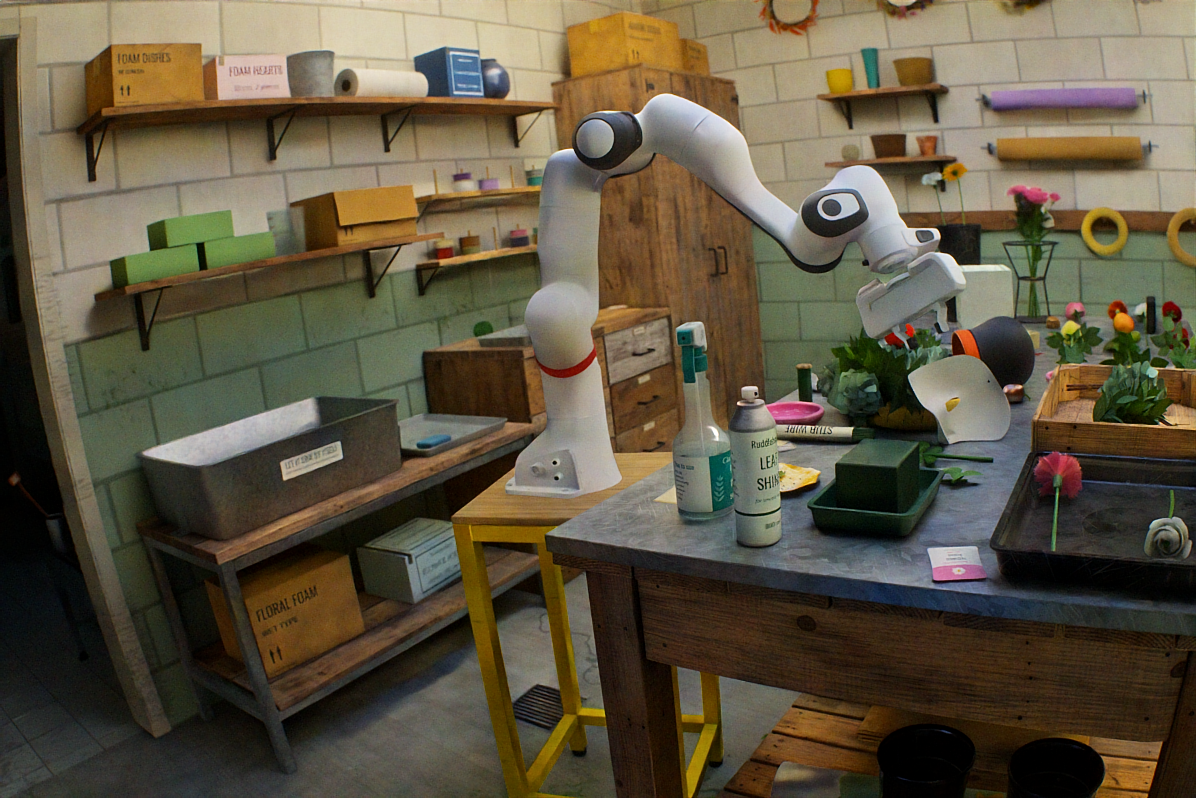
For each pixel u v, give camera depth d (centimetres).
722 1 383.6
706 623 104.5
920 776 118.2
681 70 349.2
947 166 347.3
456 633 278.2
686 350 102.8
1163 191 292.1
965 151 340.3
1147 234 301.9
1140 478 97.2
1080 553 74.3
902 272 374.0
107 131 196.5
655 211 340.5
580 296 148.9
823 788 137.1
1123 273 313.2
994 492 104.5
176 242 200.6
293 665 217.9
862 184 132.3
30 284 185.0
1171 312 209.3
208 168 226.4
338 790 193.7
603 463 158.6
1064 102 297.6
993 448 122.3
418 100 264.6
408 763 205.0
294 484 207.8
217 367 236.1
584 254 149.5
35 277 183.6
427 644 271.8
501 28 325.7
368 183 278.8
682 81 350.6
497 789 192.2
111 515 208.2
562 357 150.3
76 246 193.7
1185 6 259.2
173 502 201.3
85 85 184.4
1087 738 141.5
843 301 395.3
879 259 130.8
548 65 352.2
